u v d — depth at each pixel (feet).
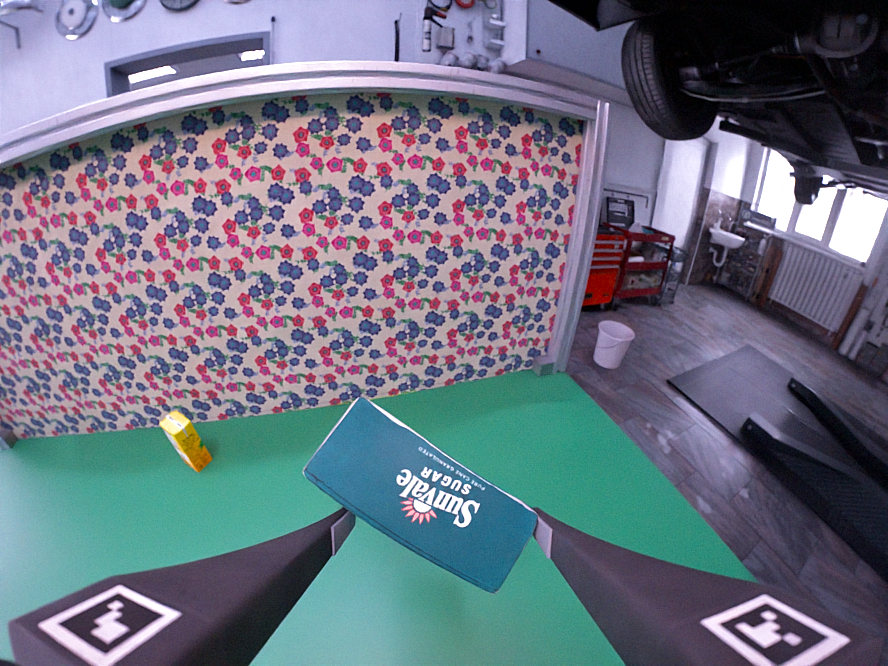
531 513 0.381
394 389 2.228
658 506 1.398
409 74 1.218
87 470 1.312
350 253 1.681
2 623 0.454
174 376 1.649
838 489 3.001
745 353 7.457
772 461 4.040
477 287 2.031
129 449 1.540
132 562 0.959
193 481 1.455
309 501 1.475
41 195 0.883
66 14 2.455
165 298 1.426
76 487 1.188
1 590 0.554
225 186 1.291
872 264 6.141
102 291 1.252
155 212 1.207
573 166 1.798
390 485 0.363
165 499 1.311
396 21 5.024
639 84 3.100
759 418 4.689
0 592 0.545
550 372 2.475
